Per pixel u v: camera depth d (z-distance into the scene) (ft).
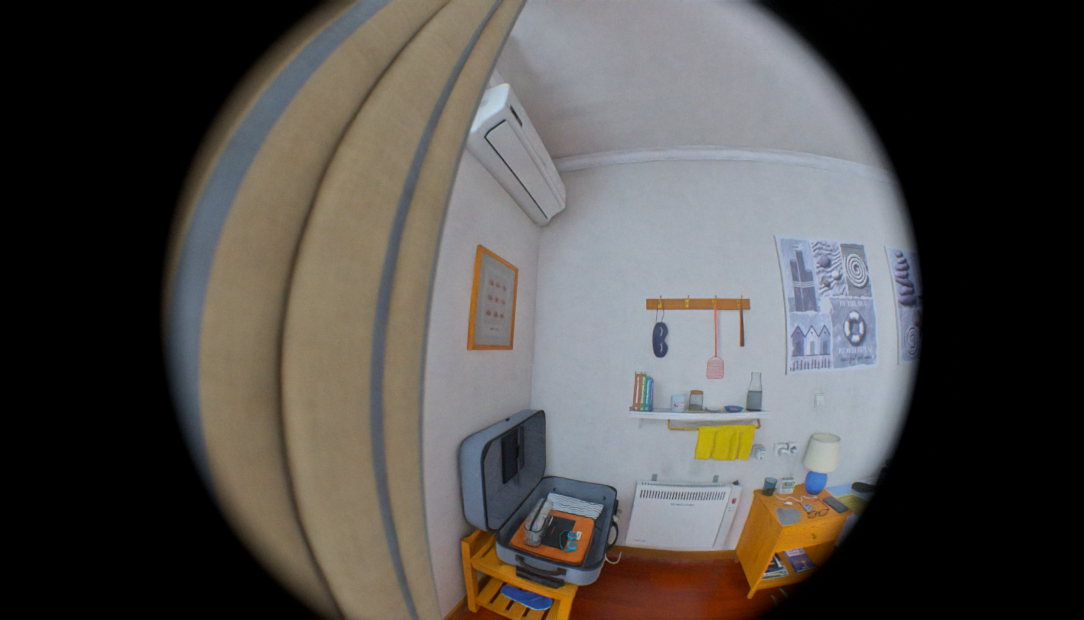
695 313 3.809
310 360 0.342
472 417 2.932
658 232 4.238
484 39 0.765
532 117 3.867
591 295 4.555
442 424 2.414
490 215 3.340
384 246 0.509
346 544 0.306
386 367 0.538
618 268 4.437
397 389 0.554
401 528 0.474
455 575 2.110
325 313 0.375
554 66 2.721
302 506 0.266
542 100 3.445
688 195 4.086
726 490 2.810
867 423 1.942
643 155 4.466
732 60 1.865
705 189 3.961
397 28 0.363
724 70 2.093
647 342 4.057
